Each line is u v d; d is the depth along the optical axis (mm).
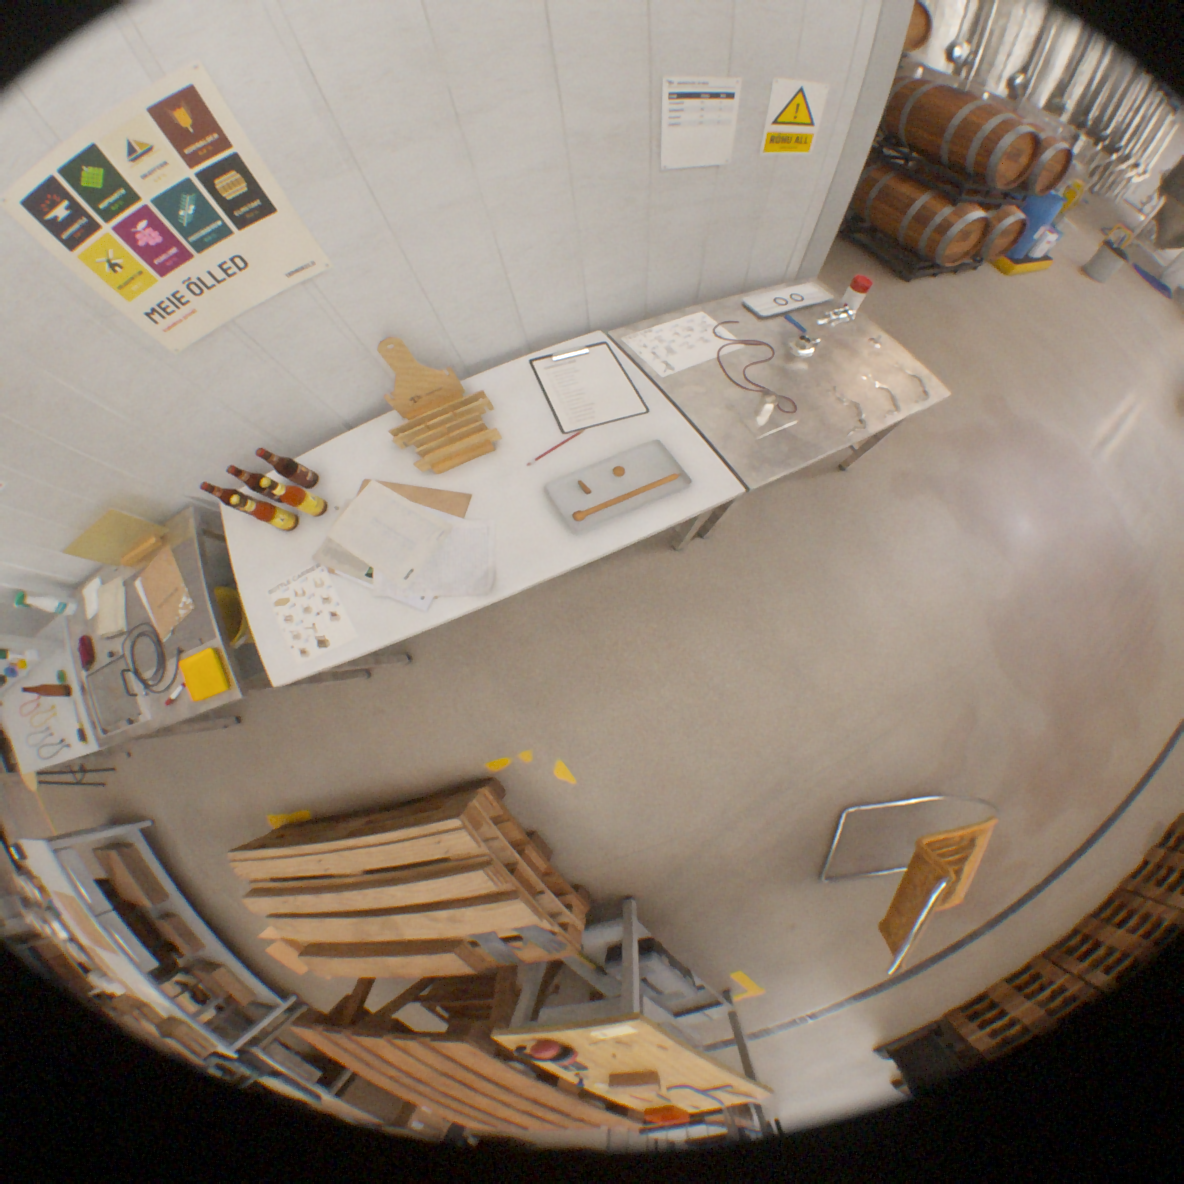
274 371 896
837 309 1205
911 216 1775
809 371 1161
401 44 283
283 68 242
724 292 1358
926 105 990
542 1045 360
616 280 1126
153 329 586
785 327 1228
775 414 1106
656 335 1235
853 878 1137
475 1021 478
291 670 933
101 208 288
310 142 416
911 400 1111
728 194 897
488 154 597
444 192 655
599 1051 358
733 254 1166
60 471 686
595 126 595
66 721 842
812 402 1123
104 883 848
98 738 826
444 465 1065
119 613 977
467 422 1084
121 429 739
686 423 1097
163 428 830
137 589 1016
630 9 292
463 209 717
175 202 379
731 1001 814
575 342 1218
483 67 385
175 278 521
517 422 1130
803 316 1245
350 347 958
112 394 643
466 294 968
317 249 651
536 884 1072
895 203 1791
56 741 805
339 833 1129
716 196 896
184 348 678
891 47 342
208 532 1185
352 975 676
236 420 966
